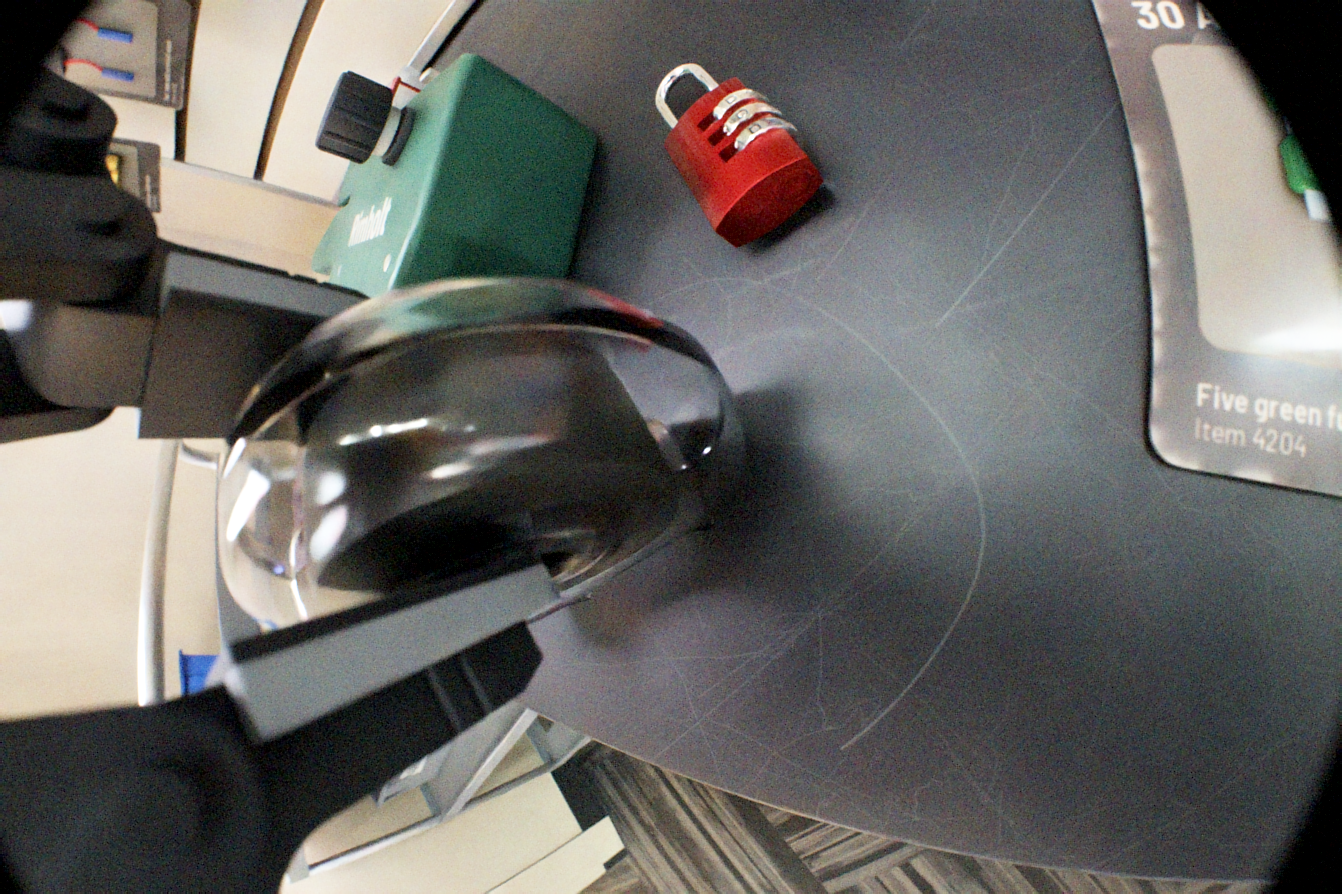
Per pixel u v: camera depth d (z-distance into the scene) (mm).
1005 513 54
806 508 75
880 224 64
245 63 174
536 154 95
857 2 60
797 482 76
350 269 118
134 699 631
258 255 409
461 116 79
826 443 72
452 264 92
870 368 67
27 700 425
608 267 106
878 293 65
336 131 80
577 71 117
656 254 96
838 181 68
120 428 396
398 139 91
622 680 103
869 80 61
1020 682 51
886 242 64
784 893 827
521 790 1138
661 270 95
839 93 65
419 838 884
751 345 81
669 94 92
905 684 63
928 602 61
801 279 74
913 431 63
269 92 205
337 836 772
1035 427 51
